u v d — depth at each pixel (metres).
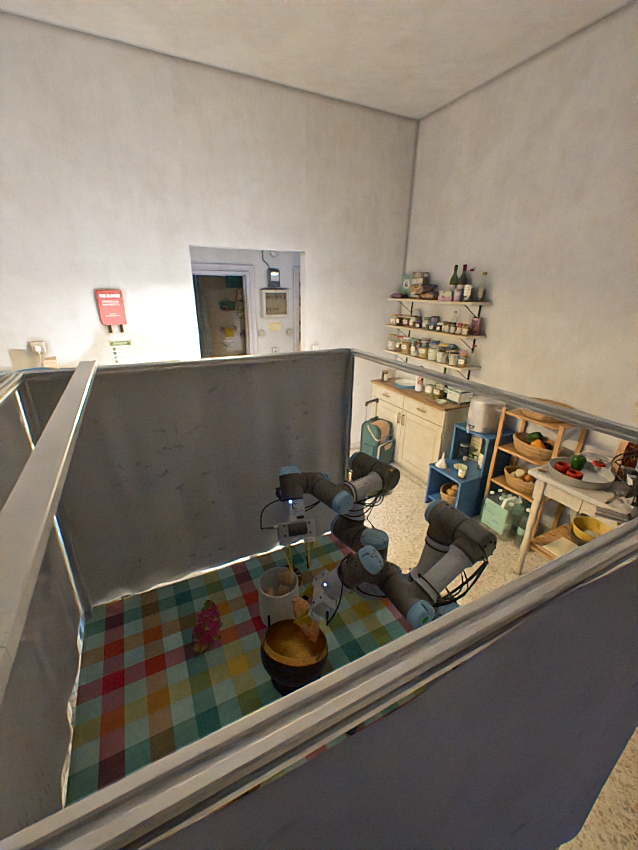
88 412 0.944
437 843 0.291
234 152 2.834
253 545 1.338
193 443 1.101
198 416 1.078
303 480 1.028
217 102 2.682
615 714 0.483
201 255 4.224
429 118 3.289
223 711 0.857
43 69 2.242
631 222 2.119
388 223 3.616
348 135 3.169
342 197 3.326
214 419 1.107
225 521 1.246
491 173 2.841
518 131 2.610
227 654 0.989
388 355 4.164
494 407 2.851
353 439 4.350
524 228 2.678
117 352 2.933
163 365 0.963
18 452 0.816
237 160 2.861
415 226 3.644
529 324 2.755
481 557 0.819
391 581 0.842
